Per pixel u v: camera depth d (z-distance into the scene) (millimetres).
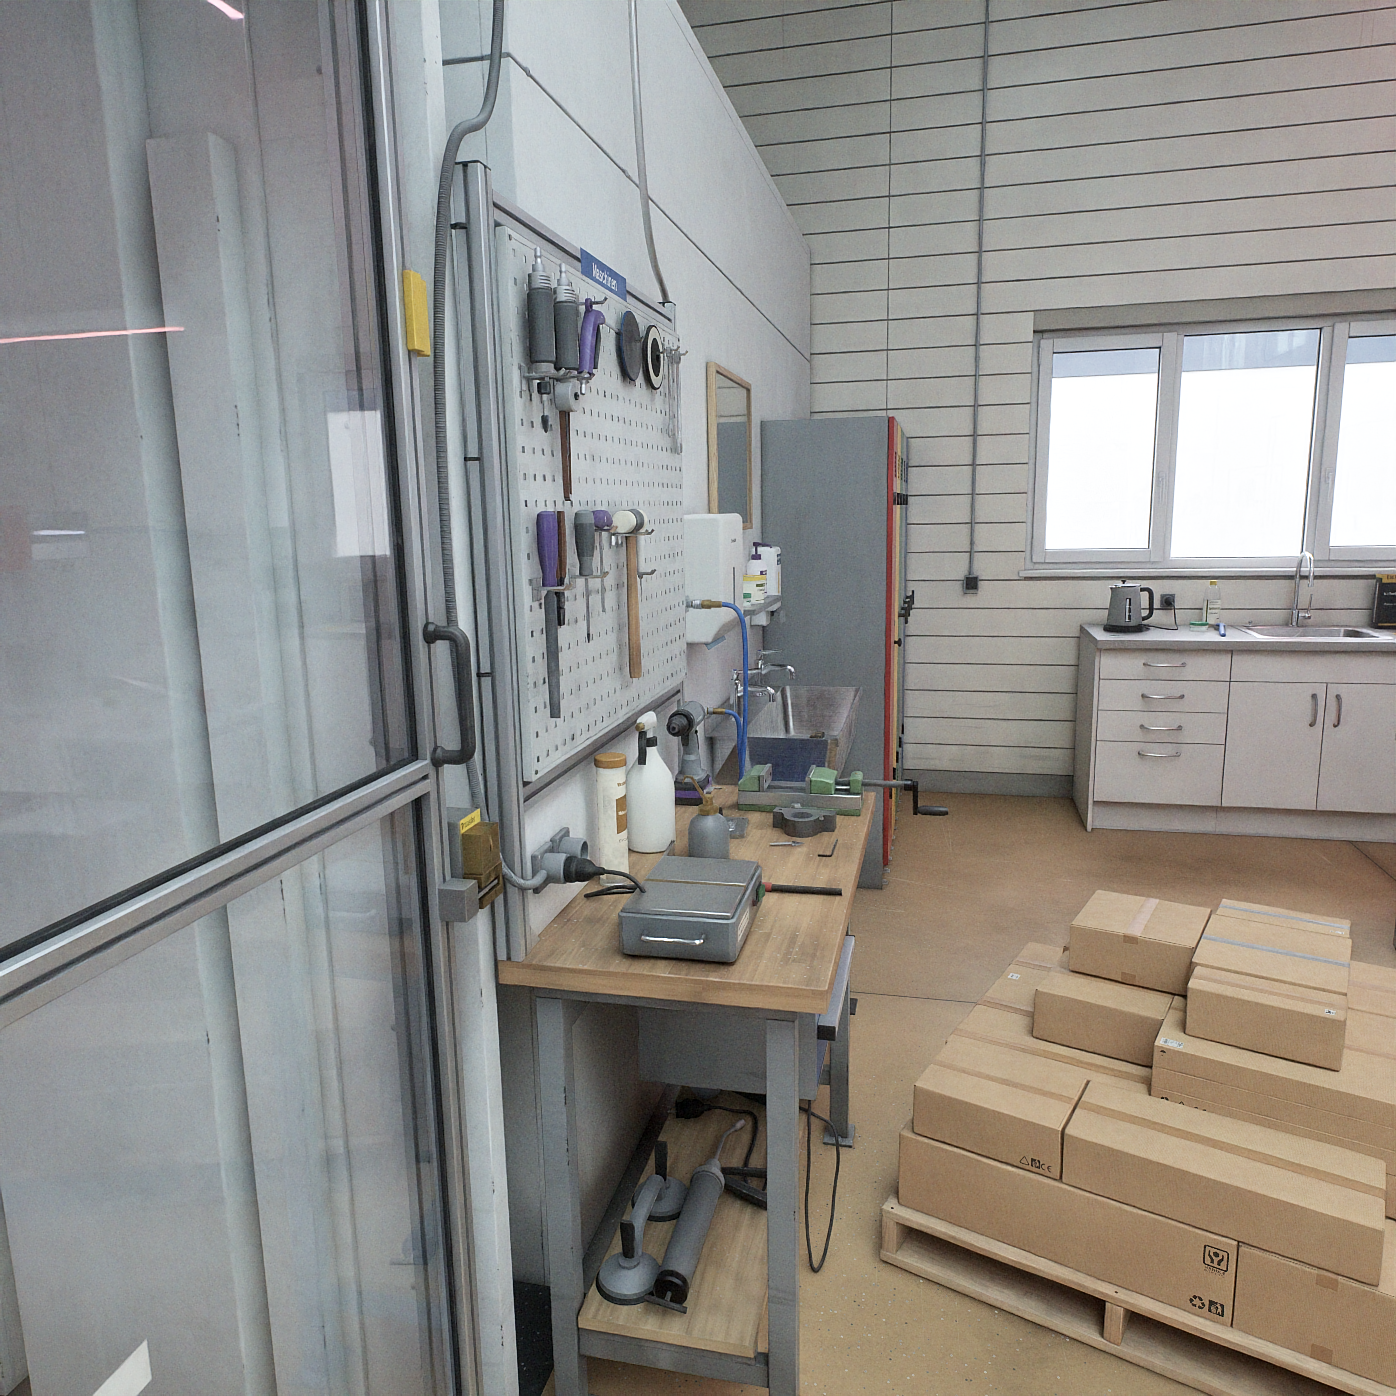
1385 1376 1662
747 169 3595
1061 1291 2005
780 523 4005
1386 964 3417
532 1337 1947
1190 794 4711
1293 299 4786
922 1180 2075
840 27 5017
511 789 1513
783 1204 1583
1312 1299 1704
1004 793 5483
